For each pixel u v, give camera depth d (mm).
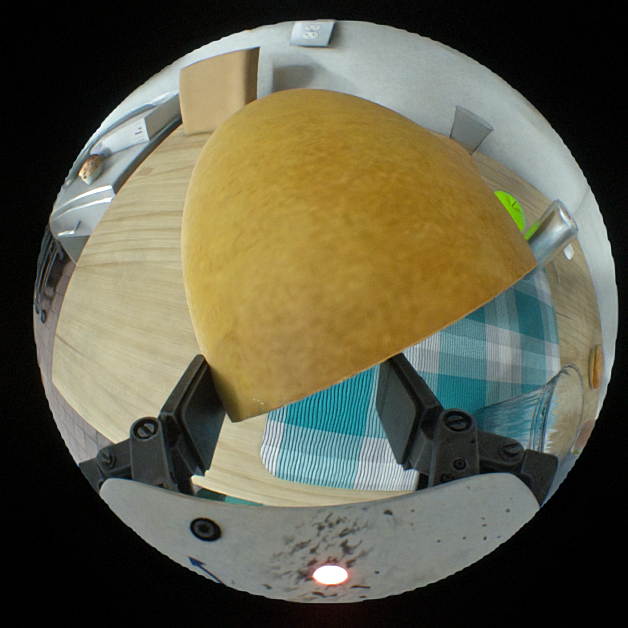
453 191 69
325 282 64
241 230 75
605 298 334
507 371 244
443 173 72
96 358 194
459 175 75
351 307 62
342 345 62
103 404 177
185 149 341
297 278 66
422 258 61
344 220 66
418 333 61
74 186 309
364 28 203
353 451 198
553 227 203
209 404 85
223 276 77
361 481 187
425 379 231
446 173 73
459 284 59
